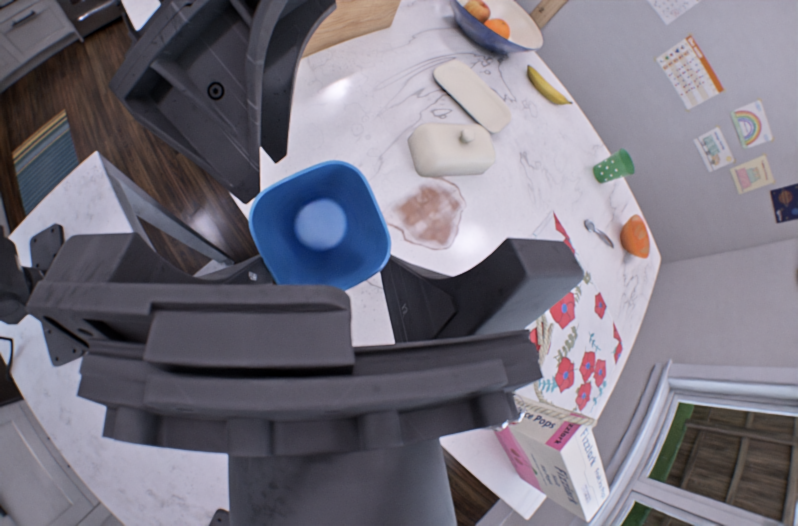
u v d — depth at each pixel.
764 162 0.837
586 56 1.472
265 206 0.134
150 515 0.208
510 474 0.413
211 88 0.088
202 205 1.110
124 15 0.461
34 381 0.179
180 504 0.230
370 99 0.439
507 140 0.533
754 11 0.465
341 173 0.143
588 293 0.545
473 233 0.460
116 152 0.965
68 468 0.429
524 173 0.531
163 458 0.239
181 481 0.240
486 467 0.400
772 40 0.472
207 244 0.770
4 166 0.647
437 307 0.088
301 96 0.398
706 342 1.099
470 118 0.508
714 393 0.903
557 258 0.054
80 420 0.201
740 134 0.900
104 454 0.205
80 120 0.878
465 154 0.416
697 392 1.005
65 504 0.338
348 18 0.388
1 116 0.623
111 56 0.960
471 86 0.521
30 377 0.177
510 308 0.060
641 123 1.473
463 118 0.501
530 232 0.507
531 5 1.474
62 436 0.182
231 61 0.084
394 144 0.439
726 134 0.986
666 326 1.469
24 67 0.657
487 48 0.583
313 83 0.409
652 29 0.990
